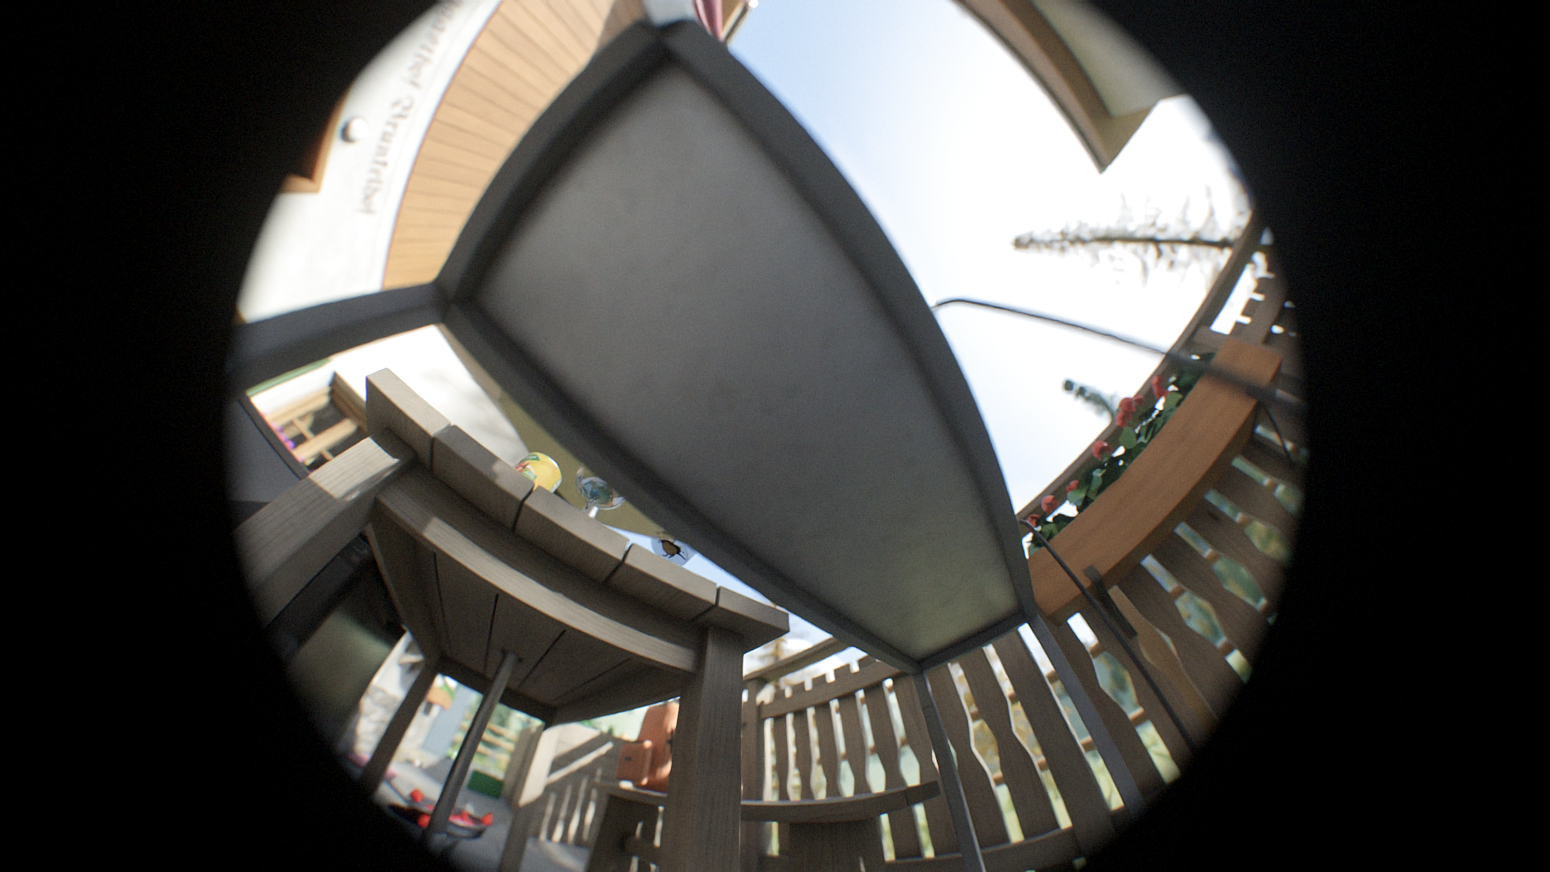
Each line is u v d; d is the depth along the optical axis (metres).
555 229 0.188
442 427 0.285
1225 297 0.387
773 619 0.446
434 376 2.149
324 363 1.188
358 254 1.385
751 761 0.897
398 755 0.838
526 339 0.228
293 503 0.121
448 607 0.489
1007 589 0.442
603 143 0.160
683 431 0.275
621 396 0.258
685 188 0.182
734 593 0.439
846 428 0.277
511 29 1.053
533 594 0.300
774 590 0.348
